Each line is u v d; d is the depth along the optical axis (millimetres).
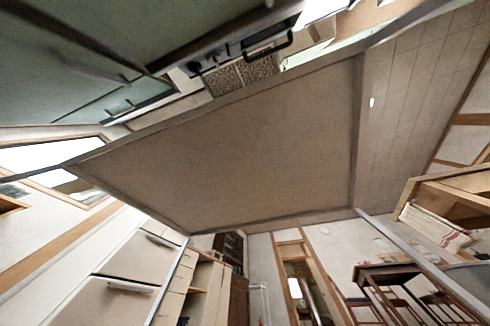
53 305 634
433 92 1830
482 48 1536
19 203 809
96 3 146
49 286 765
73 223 1152
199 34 246
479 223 881
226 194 657
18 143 1088
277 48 359
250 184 610
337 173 567
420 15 198
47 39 166
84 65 224
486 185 640
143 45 225
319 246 3598
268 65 1076
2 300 772
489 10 1349
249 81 1147
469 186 662
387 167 2717
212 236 2859
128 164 530
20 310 671
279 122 421
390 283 2115
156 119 2058
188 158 512
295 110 397
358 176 540
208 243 2638
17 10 142
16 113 286
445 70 1670
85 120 454
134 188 625
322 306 7343
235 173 564
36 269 907
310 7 279
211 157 509
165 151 491
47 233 1011
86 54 205
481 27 1427
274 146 478
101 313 699
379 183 3030
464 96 1847
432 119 2074
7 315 669
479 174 703
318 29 874
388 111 1993
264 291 3085
